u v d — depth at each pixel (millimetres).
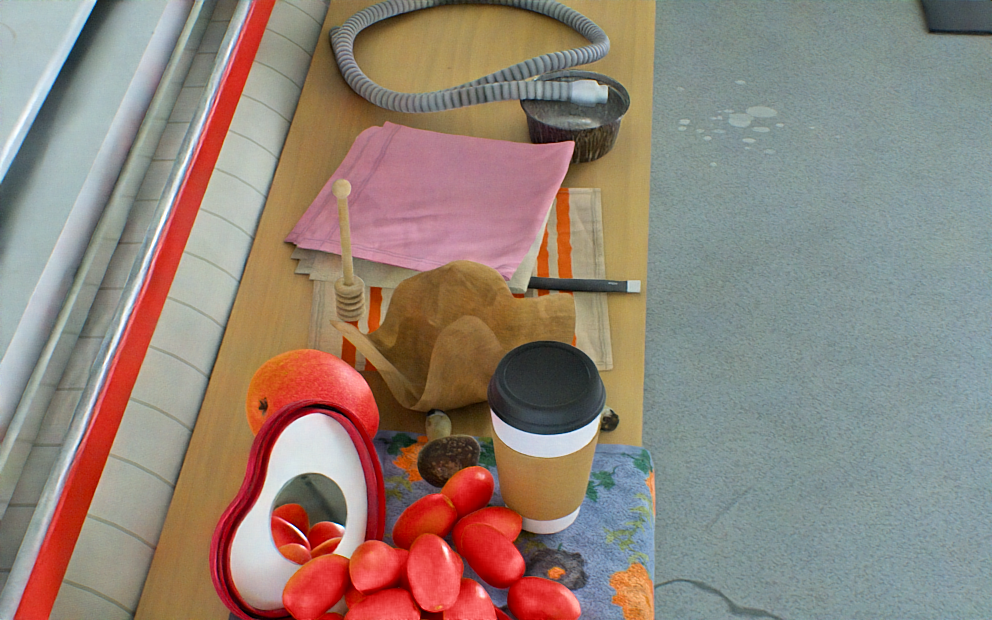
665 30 3286
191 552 1003
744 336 2600
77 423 935
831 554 2264
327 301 1178
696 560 2256
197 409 1100
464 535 960
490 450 1062
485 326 1048
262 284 1194
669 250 2762
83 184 1119
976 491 2353
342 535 942
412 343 1127
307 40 1437
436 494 988
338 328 1080
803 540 2283
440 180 1271
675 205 2855
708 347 2581
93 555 979
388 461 1055
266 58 1386
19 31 1226
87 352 1098
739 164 2946
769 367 2547
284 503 918
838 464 2392
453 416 1092
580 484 983
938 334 2605
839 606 2196
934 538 2286
